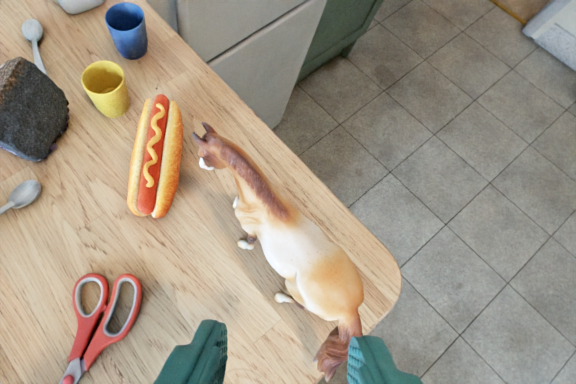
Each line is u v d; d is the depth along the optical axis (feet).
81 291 1.091
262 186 0.725
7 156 1.246
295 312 1.084
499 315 4.002
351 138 4.764
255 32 2.560
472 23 5.535
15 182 1.212
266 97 3.606
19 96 1.076
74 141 1.272
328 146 4.713
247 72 2.899
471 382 3.756
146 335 1.051
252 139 1.291
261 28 2.573
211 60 2.464
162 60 1.408
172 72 1.388
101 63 1.209
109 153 1.259
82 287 1.090
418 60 5.255
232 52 2.517
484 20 5.563
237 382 1.013
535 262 4.225
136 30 1.264
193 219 1.180
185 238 1.157
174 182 1.114
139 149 1.102
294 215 0.770
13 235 1.148
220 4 2.021
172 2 1.771
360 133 4.794
